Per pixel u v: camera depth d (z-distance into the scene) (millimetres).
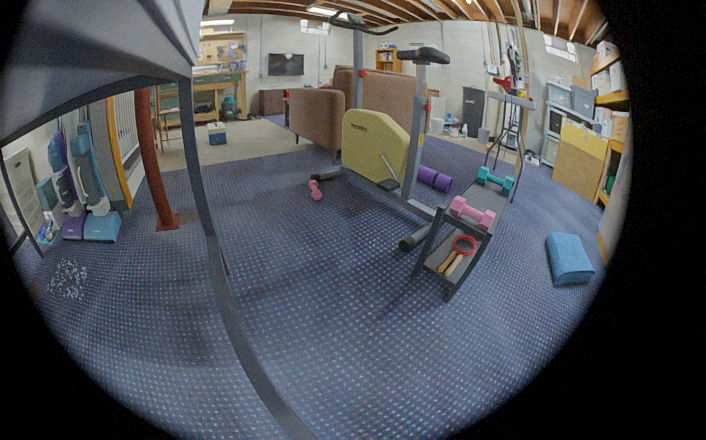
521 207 840
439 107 3434
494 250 611
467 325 309
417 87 885
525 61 1013
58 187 355
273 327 453
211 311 467
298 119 2069
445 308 433
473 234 433
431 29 3391
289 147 2221
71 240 356
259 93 4274
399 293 566
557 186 849
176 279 558
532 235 545
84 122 548
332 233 943
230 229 933
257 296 576
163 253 672
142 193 1114
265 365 298
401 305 510
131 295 367
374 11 3730
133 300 350
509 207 894
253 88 4225
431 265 600
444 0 2452
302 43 4449
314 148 2182
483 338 207
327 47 4769
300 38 4390
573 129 627
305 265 745
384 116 1123
